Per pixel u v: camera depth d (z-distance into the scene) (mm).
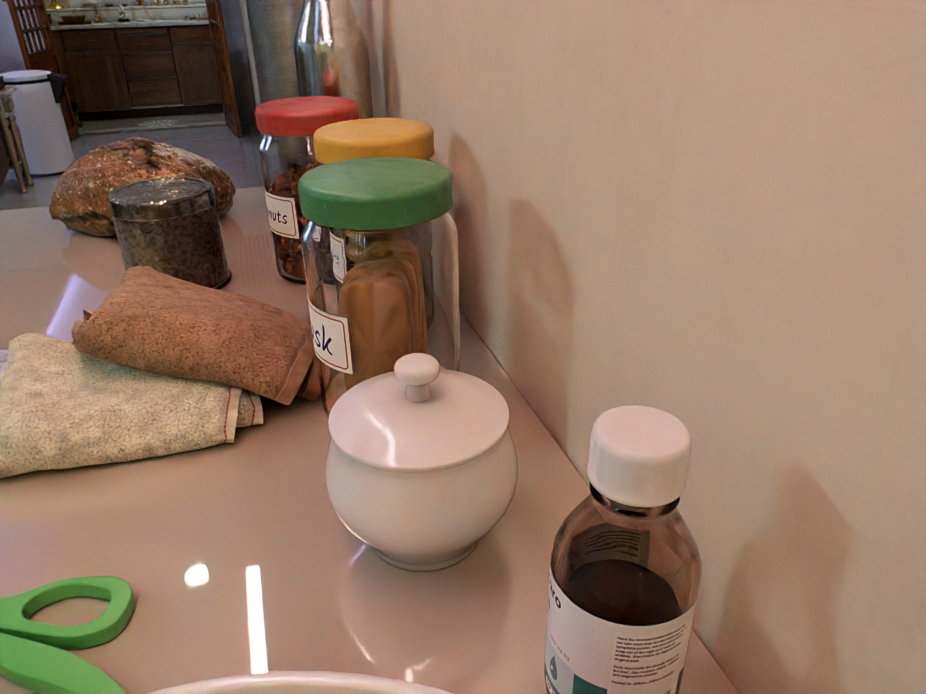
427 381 307
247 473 402
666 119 266
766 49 211
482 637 301
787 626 243
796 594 236
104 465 410
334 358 410
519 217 428
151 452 408
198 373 424
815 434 216
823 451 214
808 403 217
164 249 591
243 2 4585
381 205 362
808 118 200
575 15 322
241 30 5617
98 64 5983
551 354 413
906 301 178
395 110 715
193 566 340
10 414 396
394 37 670
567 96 342
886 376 188
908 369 181
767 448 239
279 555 345
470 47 466
